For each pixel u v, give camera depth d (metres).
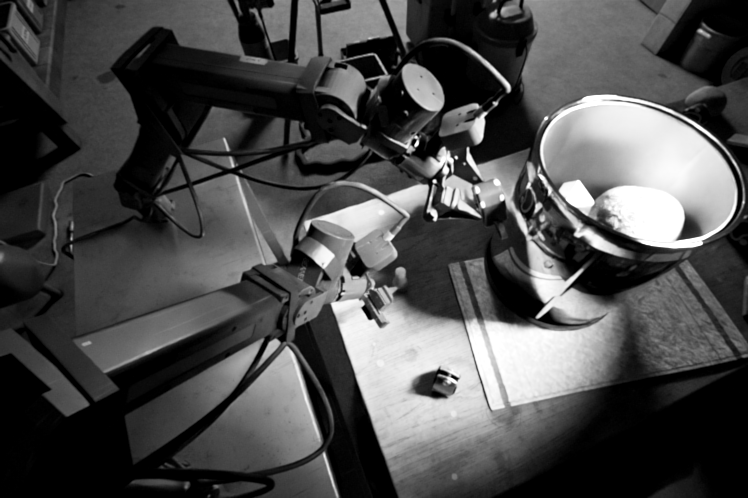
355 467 1.074
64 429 0.192
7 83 1.651
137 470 0.252
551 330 0.662
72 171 1.931
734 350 0.643
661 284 0.706
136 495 0.309
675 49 2.448
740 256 0.743
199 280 0.699
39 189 1.806
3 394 0.236
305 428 0.570
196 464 0.546
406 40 2.519
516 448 0.573
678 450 1.273
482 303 0.690
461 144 0.428
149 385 0.260
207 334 0.295
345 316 0.683
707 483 1.224
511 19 1.840
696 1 2.149
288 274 0.423
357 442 1.289
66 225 1.759
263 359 0.624
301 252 0.446
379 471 1.245
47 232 1.739
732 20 2.209
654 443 1.284
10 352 0.210
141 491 0.310
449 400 0.609
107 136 2.062
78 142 2.007
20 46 1.925
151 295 0.684
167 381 0.276
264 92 0.420
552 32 2.560
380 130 0.434
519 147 2.005
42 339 0.222
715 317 0.673
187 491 0.379
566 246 0.473
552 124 0.511
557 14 2.677
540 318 0.644
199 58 0.430
